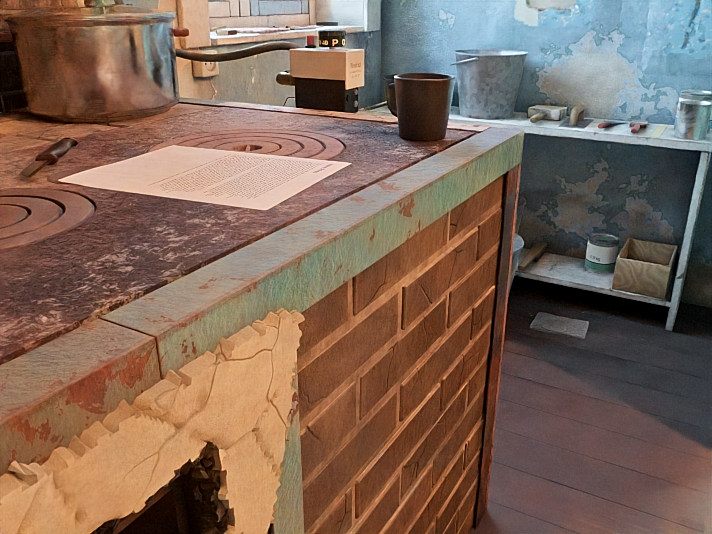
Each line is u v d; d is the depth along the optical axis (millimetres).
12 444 333
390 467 826
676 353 1922
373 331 708
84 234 588
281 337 516
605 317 2139
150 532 542
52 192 715
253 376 491
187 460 443
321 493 673
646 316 2145
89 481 370
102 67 1067
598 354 1918
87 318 437
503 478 1426
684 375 1810
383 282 701
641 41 2039
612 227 2280
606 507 1343
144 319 431
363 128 1054
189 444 442
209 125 1082
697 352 1926
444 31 2348
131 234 587
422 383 867
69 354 389
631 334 2031
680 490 1387
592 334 2032
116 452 384
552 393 1731
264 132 1026
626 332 2043
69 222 619
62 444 361
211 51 1660
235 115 1172
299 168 808
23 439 338
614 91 2128
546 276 2203
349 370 675
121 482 393
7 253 545
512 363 1873
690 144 1834
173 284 483
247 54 1337
